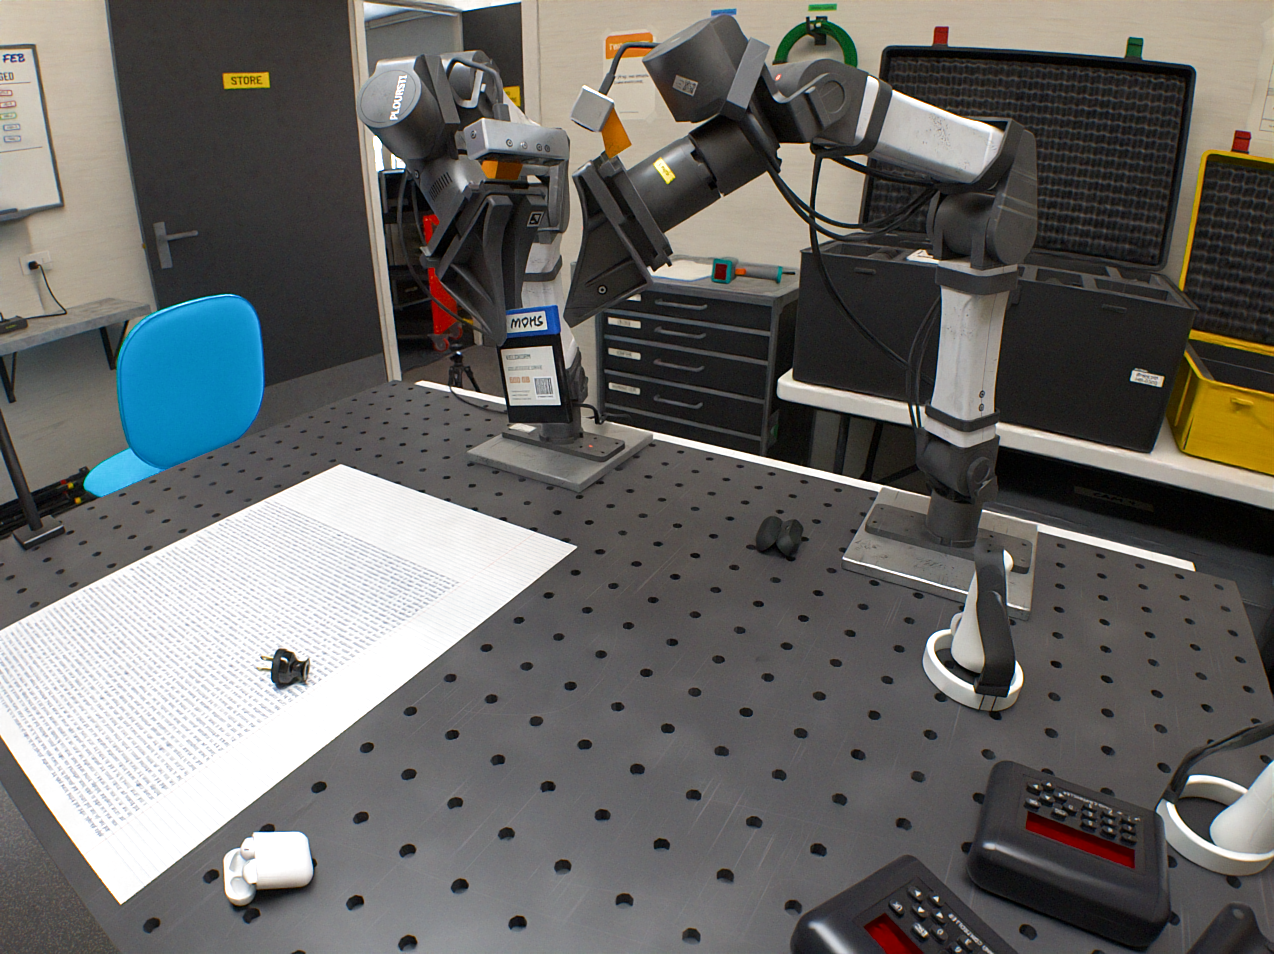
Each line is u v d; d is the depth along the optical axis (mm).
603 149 2397
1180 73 1395
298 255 2924
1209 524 1451
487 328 589
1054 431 1338
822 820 497
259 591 756
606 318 2045
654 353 2004
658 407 2070
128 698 593
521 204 556
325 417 1246
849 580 781
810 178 2066
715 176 500
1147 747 537
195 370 1672
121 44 2080
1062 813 444
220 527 884
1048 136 1604
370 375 3413
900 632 696
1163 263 1495
